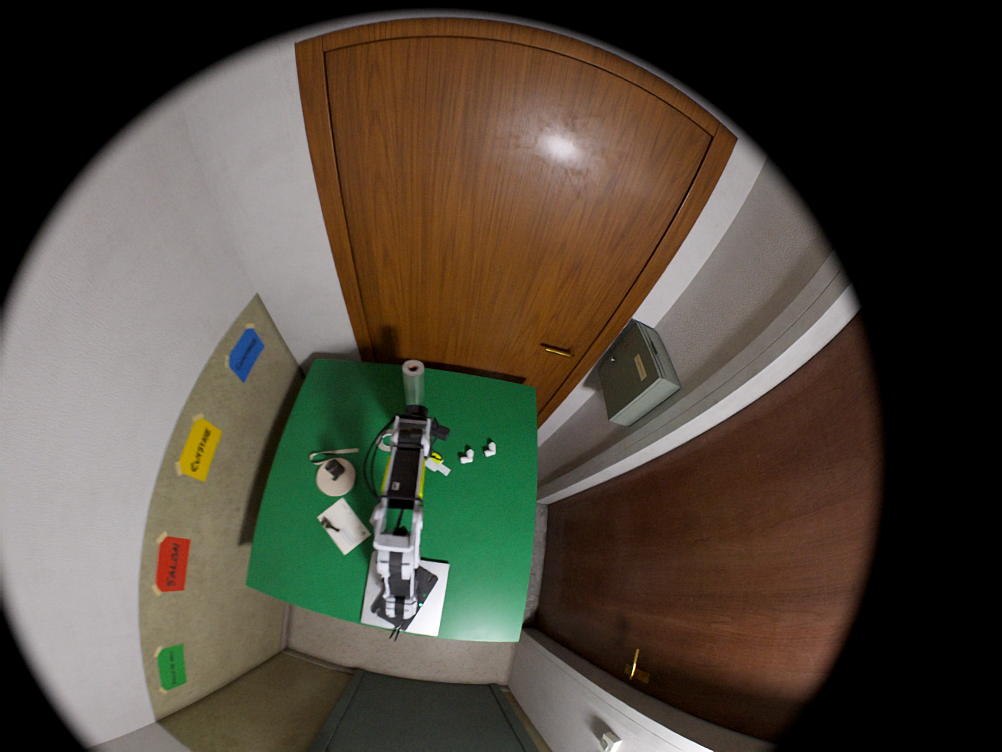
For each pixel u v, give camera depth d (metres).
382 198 0.443
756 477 0.296
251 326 0.808
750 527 0.291
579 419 1.244
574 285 0.611
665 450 0.682
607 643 0.724
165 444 0.521
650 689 0.395
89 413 0.228
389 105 0.170
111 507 0.314
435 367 1.159
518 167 0.312
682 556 0.524
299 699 0.792
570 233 0.452
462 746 0.630
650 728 0.242
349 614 0.706
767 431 0.262
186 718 0.292
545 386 1.139
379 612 0.695
